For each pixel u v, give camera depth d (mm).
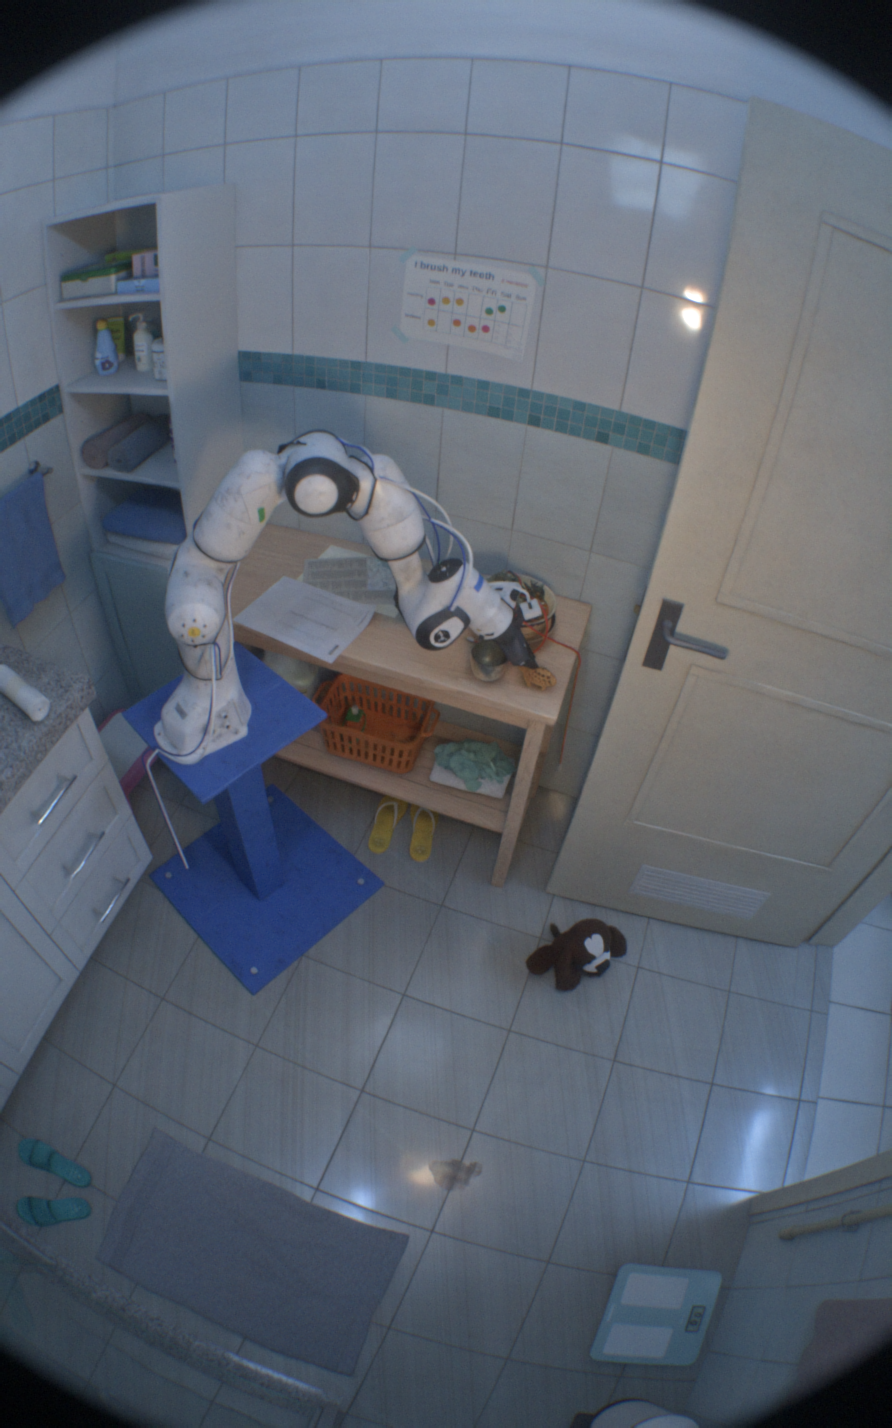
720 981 1867
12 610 1546
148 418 1757
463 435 1571
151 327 1514
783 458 984
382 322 1420
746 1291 1125
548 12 751
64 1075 1517
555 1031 1759
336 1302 1196
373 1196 1416
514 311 1307
